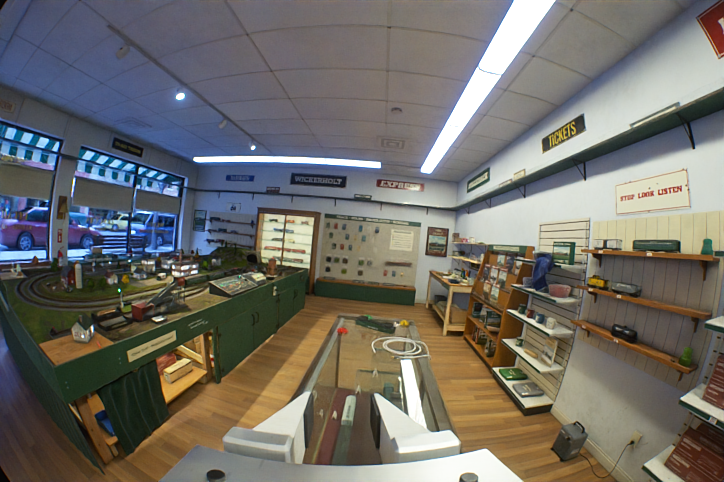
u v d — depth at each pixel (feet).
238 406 5.378
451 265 20.504
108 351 2.528
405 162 17.000
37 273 3.371
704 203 2.172
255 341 8.787
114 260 10.921
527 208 9.564
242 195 20.708
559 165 6.800
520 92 6.983
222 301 6.624
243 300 7.883
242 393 6.006
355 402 4.980
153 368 3.689
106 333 2.908
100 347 2.377
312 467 0.200
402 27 5.070
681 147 2.606
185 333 4.848
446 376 8.618
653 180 3.522
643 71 3.135
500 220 12.151
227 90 8.149
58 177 6.567
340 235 20.526
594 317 5.149
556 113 7.300
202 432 3.961
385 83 7.879
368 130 12.190
